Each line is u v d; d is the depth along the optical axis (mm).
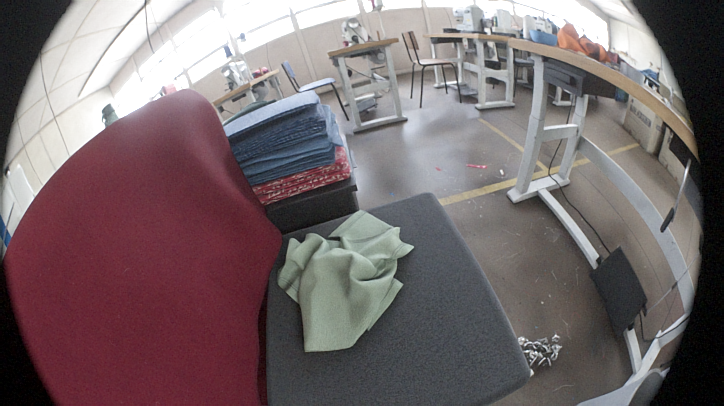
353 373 234
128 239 123
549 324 472
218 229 269
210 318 194
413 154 1368
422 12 2626
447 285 287
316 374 241
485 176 1056
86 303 60
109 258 95
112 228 105
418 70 3466
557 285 546
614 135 947
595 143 966
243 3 2163
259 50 2892
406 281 311
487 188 991
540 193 802
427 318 263
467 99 1932
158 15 1430
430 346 234
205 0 1860
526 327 507
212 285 220
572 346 371
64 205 54
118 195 118
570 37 261
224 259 261
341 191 496
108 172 105
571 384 281
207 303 199
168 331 132
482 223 858
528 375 159
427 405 181
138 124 148
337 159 491
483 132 1383
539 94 509
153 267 143
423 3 2478
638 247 377
